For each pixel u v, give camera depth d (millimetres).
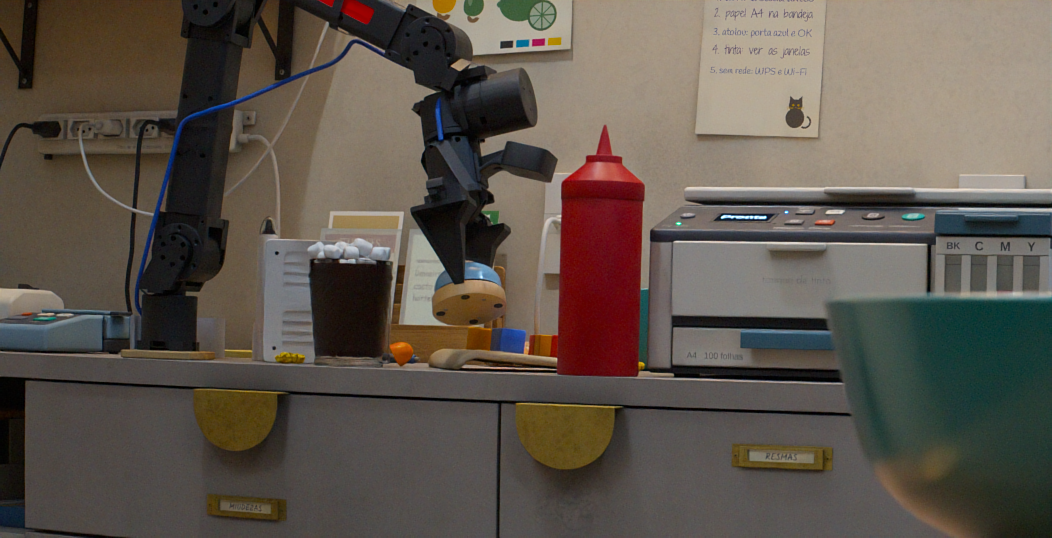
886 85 2359
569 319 1912
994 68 2336
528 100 2043
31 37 2589
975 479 442
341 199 2487
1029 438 426
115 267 2550
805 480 1844
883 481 489
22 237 2583
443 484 1912
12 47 2601
